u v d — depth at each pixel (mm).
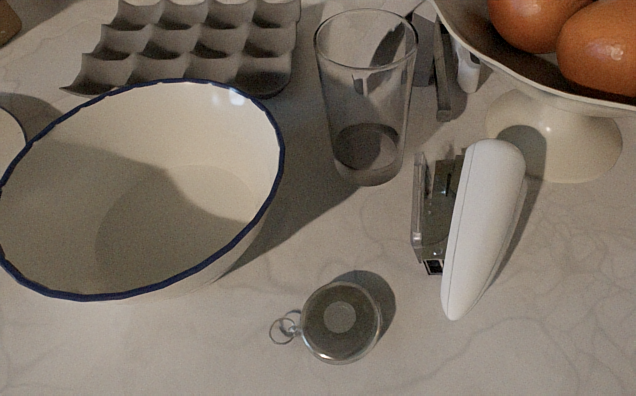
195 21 526
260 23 513
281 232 350
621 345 291
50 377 284
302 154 401
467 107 437
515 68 340
